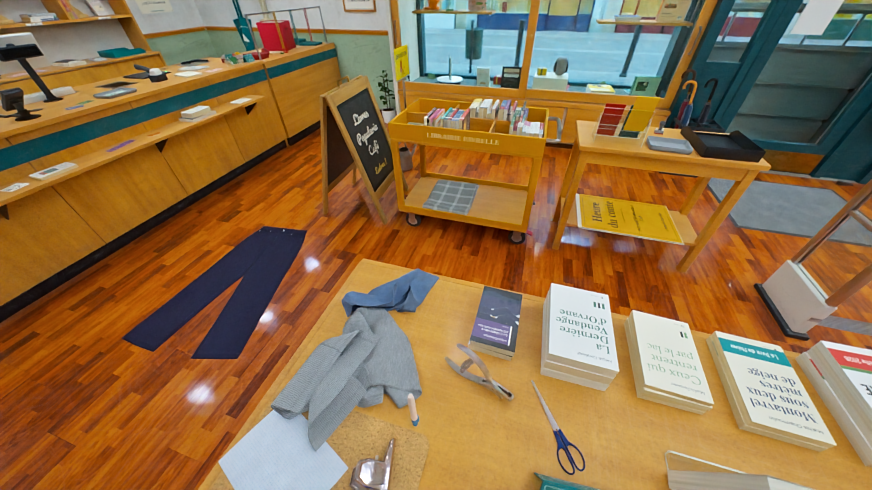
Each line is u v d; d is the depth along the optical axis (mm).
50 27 3066
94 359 1582
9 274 1741
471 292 898
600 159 1728
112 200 2132
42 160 1786
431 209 2215
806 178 2952
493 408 653
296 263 2115
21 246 1766
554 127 3366
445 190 2455
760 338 1641
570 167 2139
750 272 2011
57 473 1209
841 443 596
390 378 682
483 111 1966
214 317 1778
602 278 1984
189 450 1269
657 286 1928
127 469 1219
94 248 2084
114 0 3399
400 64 1875
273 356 1588
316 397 638
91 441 1295
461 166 3202
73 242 1977
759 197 2691
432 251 2197
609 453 589
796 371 707
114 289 1947
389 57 3984
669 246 2215
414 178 3015
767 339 1636
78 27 3251
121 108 2091
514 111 1930
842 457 578
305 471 568
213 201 2730
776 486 363
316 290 1928
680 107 2912
